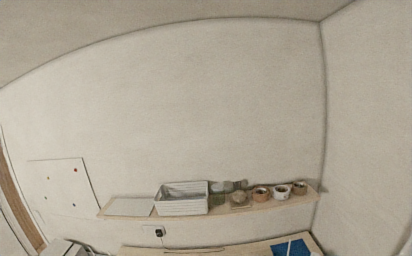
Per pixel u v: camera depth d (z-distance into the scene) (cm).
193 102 92.7
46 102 88.9
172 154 99.3
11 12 25.4
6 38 35.6
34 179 101.9
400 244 36.6
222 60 87.7
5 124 90.5
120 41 83.0
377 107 54.4
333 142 90.8
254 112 94.6
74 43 72.4
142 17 68.0
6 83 79.2
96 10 50.4
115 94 90.2
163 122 94.8
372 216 56.5
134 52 85.1
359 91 64.3
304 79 90.5
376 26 43.7
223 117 95.0
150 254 108.7
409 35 30.1
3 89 83.0
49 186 103.3
